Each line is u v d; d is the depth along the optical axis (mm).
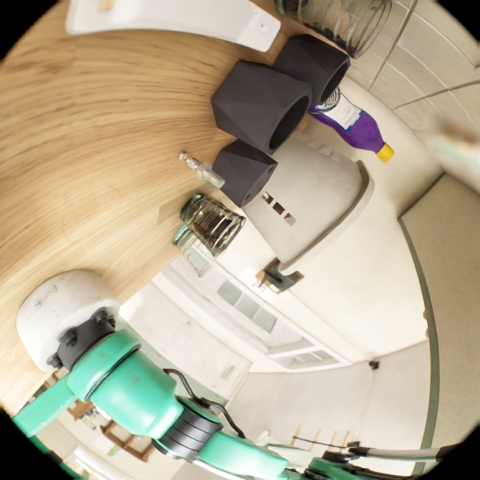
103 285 171
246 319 2003
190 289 1964
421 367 640
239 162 258
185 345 2024
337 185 327
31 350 67
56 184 79
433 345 191
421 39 62
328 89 215
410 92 213
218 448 102
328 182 332
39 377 111
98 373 97
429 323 235
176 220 306
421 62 104
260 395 1860
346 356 1229
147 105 105
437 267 299
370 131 366
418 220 470
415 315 749
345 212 321
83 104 62
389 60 167
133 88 83
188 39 78
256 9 60
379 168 568
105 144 99
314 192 343
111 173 123
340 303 983
